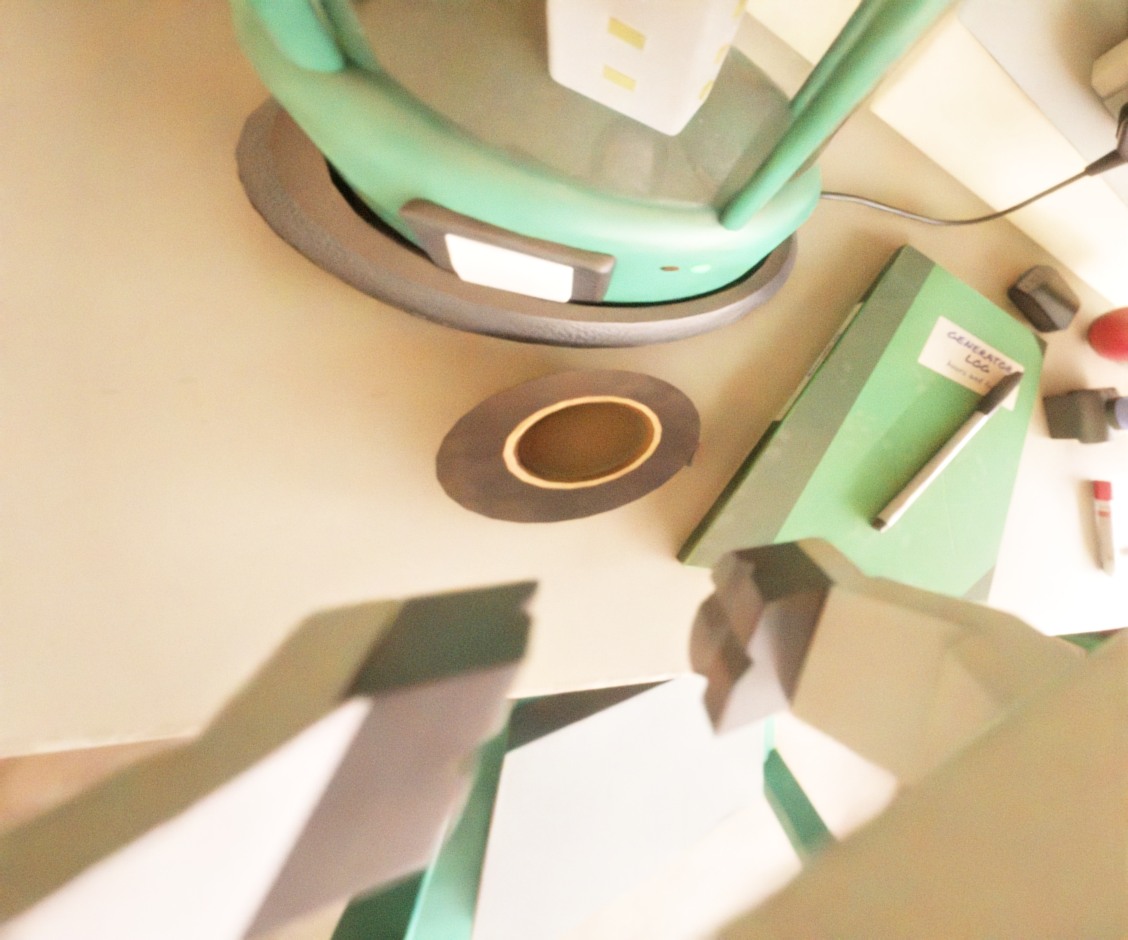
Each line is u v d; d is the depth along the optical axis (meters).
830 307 0.200
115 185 0.087
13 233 0.079
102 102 0.089
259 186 0.087
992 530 0.211
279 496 0.089
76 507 0.075
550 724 0.469
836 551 0.060
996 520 0.215
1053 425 0.289
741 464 0.150
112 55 0.091
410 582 0.097
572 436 0.123
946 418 0.213
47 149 0.083
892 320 0.209
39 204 0.081
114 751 0.413
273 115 0.089
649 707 0.511
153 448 0.081
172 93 0.095
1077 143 0.252
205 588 0.081
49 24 0.088
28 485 0.073
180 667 0.077
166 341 0.086
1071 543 0.270
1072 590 0.256
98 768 0.406
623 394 0.120
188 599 0.079
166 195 0.091
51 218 0.082
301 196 0.088
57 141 0.084
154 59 0.095
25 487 0.073
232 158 0.098
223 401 0.088
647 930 0.604
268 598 0.085
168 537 0.080
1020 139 0.273
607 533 0.122
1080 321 0.381
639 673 0.117
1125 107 0.190
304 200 0.088
